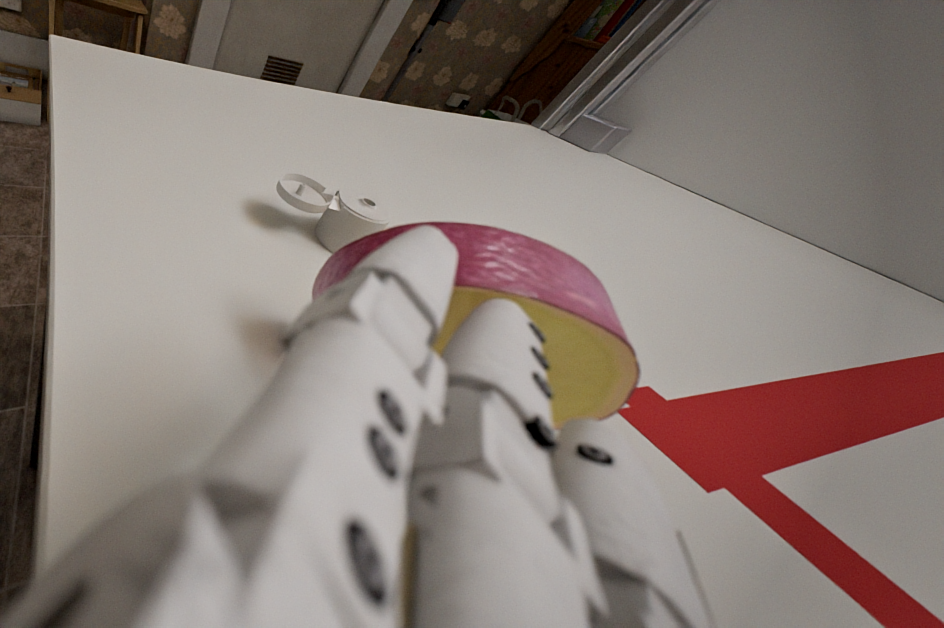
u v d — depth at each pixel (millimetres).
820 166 436
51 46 311
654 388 182
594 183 427
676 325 232
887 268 408
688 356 210
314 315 51
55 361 112
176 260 157
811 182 439
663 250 320
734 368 213
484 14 2620
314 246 194
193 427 108
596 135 542
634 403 170
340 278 114
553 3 2723
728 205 479
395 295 56
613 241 309
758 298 292
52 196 169
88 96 258
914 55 404
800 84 447
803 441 183
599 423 71
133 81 304
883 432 205
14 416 794
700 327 238
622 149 550
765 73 465
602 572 53
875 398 227
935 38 397
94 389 109
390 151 344
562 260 100
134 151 218
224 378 122
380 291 51
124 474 96
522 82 2950
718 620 115
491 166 386
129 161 208
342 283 59
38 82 2006
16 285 1026
